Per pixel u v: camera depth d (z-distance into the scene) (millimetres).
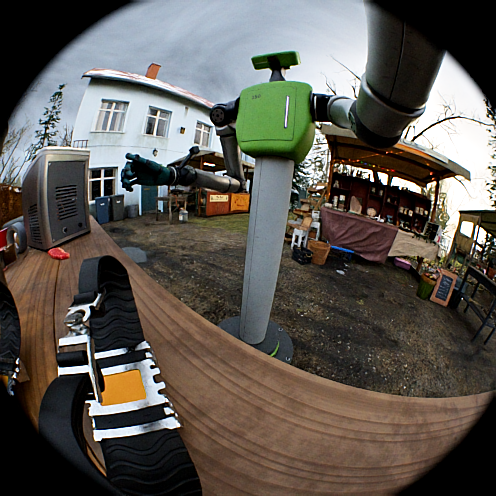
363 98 94
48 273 139
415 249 1793
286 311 1292
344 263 2479
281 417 71
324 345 947
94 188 3342
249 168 6692
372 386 578
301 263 2233
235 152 615
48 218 189
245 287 700
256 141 440
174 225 3787
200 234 3201
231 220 5002
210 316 1147
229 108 443
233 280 1679
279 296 1492
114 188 4017
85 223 356
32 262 136
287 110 365
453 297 1225
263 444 52
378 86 59
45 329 60
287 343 918
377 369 685
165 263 1850
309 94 330
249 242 627
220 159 5542
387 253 2108
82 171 283
